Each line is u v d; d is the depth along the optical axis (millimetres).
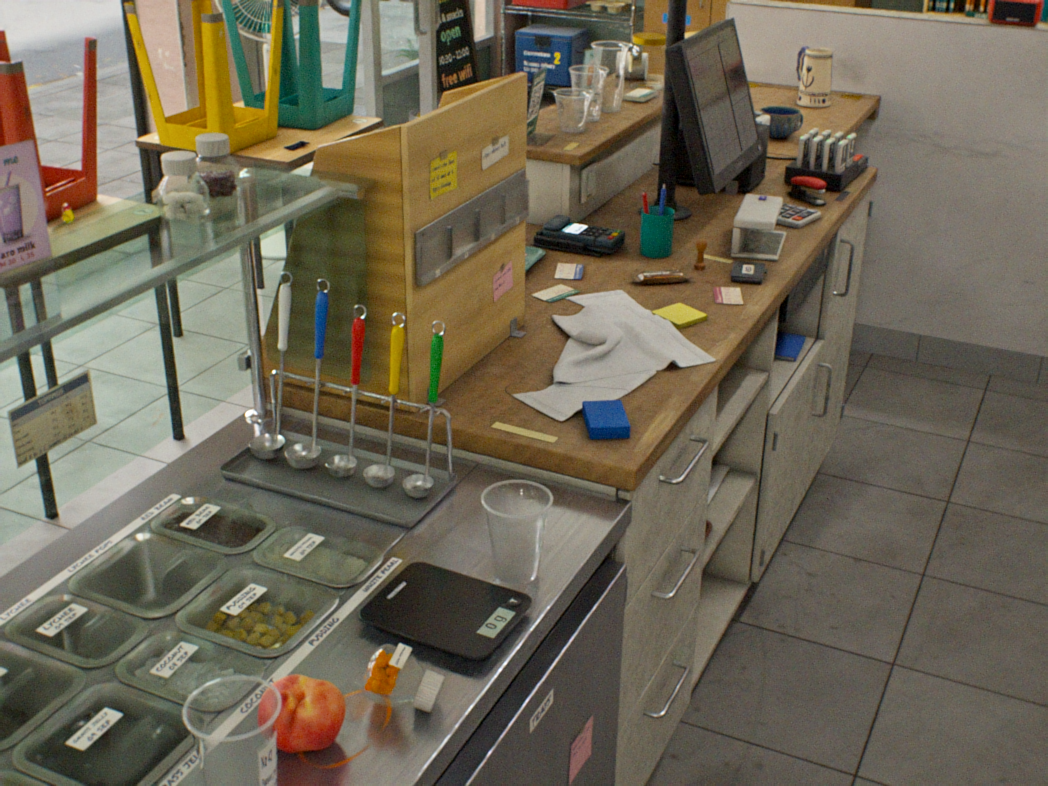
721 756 2631
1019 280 4148
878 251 4314
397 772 1388
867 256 4337
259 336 2075
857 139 4194
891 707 2774
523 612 1624
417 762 1402
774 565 3266
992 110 3975
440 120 1928
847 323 3460
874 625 3040
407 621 1604
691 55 2663
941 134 4071
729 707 2770
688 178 3171
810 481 3425
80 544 1785
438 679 1464
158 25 4998
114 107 7533
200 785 1367
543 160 2814
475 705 1493
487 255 2174
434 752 1417
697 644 2806
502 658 1568
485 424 2018
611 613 1932
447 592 1661
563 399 2094
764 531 2968
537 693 1692
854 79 4121
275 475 1961
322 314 1934
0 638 1592
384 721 1462
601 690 1967
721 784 2558
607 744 2061
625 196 3099
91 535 1807
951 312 4288
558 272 2622
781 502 3093
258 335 2072
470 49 7110
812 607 3103
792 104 3974
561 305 2467
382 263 1958
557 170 2824
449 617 1613
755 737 2684
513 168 2199
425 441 2045
